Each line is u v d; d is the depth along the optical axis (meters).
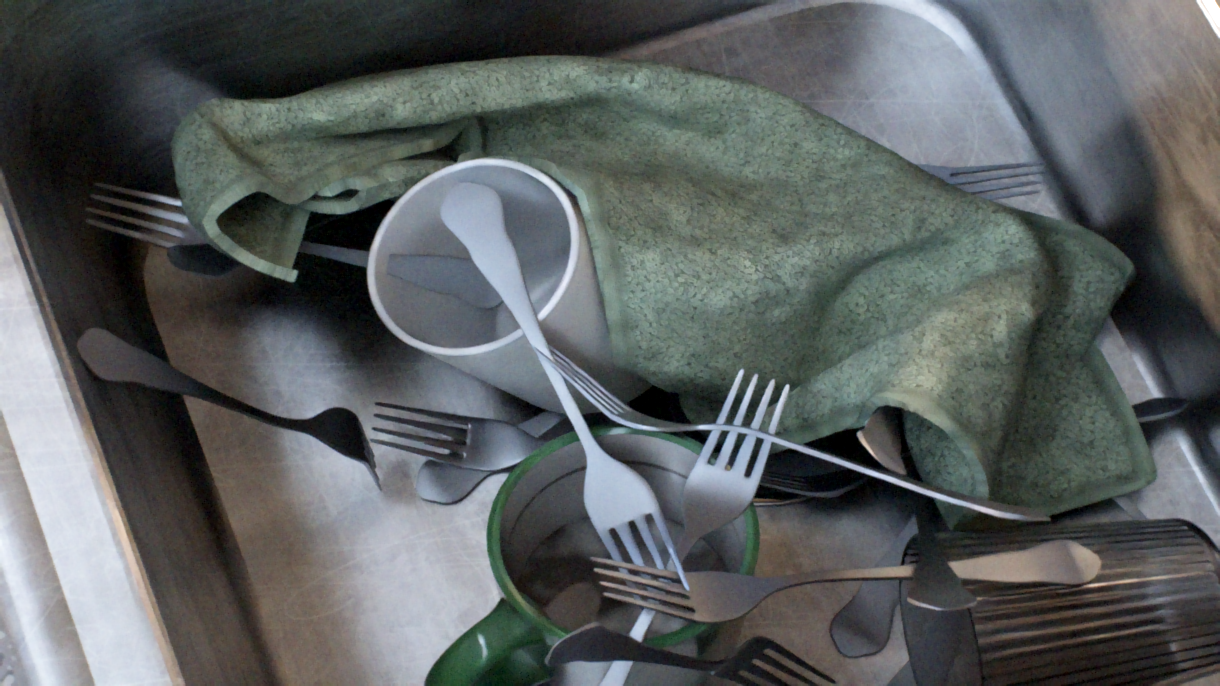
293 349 0.919
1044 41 0.905
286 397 0.912
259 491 0.897
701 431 0.890
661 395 0.908
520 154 0.902
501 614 0.789
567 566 0.878
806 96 0.958
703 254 0.830
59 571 0.708
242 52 0.887
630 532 0.788
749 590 0.773
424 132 0.896
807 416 0.847
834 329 0.877
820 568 0.882
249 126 0.859
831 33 0.969
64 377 0.732
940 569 0.782
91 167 0.893
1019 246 0.864
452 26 0.916
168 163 0.936
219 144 0.842
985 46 0.960
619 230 0.821
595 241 0.815
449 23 0.913
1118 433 0.878
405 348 0.919
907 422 0.867
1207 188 0.819
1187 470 0.894
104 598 0.704
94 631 0.701
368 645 0.874
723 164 0.893
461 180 0.847
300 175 0.852
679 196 0.847
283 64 0.903
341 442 0.853
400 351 0.918
